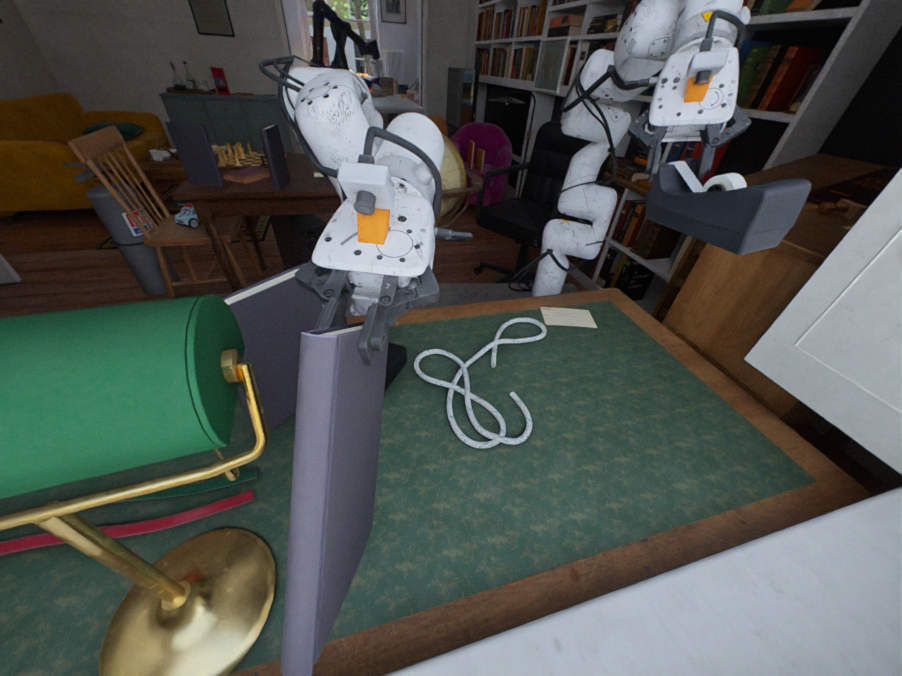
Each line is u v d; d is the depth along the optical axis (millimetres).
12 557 393
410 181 332
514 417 593
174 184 3786
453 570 408
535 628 316
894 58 1227
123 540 413
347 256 284
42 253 2429
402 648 352
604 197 928
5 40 3121
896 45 1219
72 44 3518
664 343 785
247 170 1630
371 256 284
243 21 3739
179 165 2723
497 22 3566
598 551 434
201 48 3781
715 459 550
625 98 781
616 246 2107
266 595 370
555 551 431
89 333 181
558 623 320
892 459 458
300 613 220
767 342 584
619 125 866
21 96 3207
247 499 449
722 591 347
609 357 734
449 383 621
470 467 514
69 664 329
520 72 3253
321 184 1624
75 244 2562
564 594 397
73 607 362
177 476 237
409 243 293
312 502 213
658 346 774
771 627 327
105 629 350
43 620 353
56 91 3622
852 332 481
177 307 203
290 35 5959
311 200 1610
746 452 564
